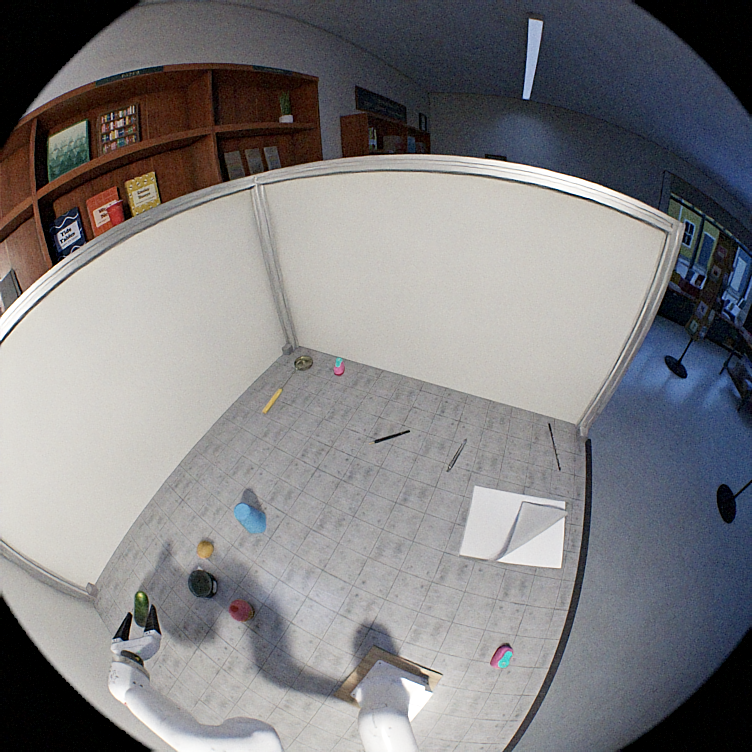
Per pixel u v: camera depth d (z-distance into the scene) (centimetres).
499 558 56.5
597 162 255.7
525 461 78.5
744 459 97.7
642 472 132.6
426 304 85.0
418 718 25.7
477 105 277.6
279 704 26.6
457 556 59.3
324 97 135.8
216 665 31.6
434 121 322.0
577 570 50.3
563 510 64.4
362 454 83.9
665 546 87.9
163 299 62.1
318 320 110.1
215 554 57.2
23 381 22.6
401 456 83.0
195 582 47.5
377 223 73.6
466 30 86.7
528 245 60.0
